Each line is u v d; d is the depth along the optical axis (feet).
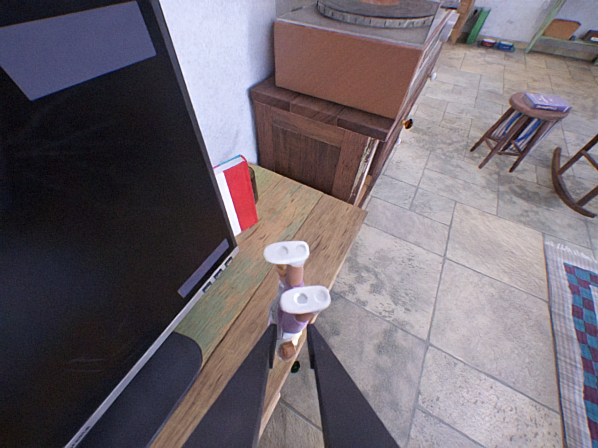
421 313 3.368
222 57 1.788
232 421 0.242
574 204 4.306
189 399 1.297
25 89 0.471
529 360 3.040
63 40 0.489
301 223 2.063
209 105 1.871
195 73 1.647
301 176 2.624
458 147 5.888
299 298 0.296
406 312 3.372
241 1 1.729
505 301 3.508
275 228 2.022
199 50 1.602
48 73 0.489
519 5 10.004
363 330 3.209
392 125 1.790
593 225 4.455
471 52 10.272
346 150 2.073
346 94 1.810
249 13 1.837
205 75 1.724
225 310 1.594
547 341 3.184
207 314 1.575
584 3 9.201
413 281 3.665
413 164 5.430
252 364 0.339
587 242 4.208
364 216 2.128
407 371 2.930
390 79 1.595
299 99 2.001
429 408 2.712
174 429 1.220
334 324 3.247
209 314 1.575
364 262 3.846
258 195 2.253
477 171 5.338
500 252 4.032
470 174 5.266
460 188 4.980
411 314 3.356
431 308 3.416
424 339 3.164
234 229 1.884
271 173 2.450
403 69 1.520
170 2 1.328
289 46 1.775
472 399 2.775
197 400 1.295
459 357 3.040
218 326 1.531
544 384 2.884
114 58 0.576
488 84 8.260
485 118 6.807
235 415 0.250
